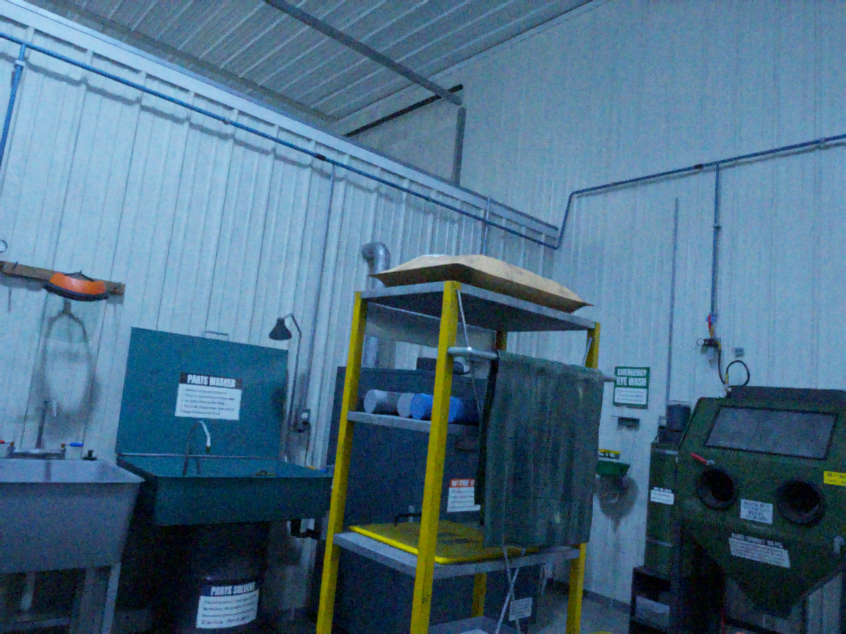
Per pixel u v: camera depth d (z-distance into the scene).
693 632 3.783
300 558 3.679
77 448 2.899
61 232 2.901
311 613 3.694
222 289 3.413
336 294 3.910
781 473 3.238
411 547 1.575
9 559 2.192
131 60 3.112
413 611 1.419
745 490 3.355
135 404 2.998
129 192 3.109
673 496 3.857
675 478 3.772
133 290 3.108
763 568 3.319
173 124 3.265
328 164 3.900
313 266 3.805
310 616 3.689
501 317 1.858
